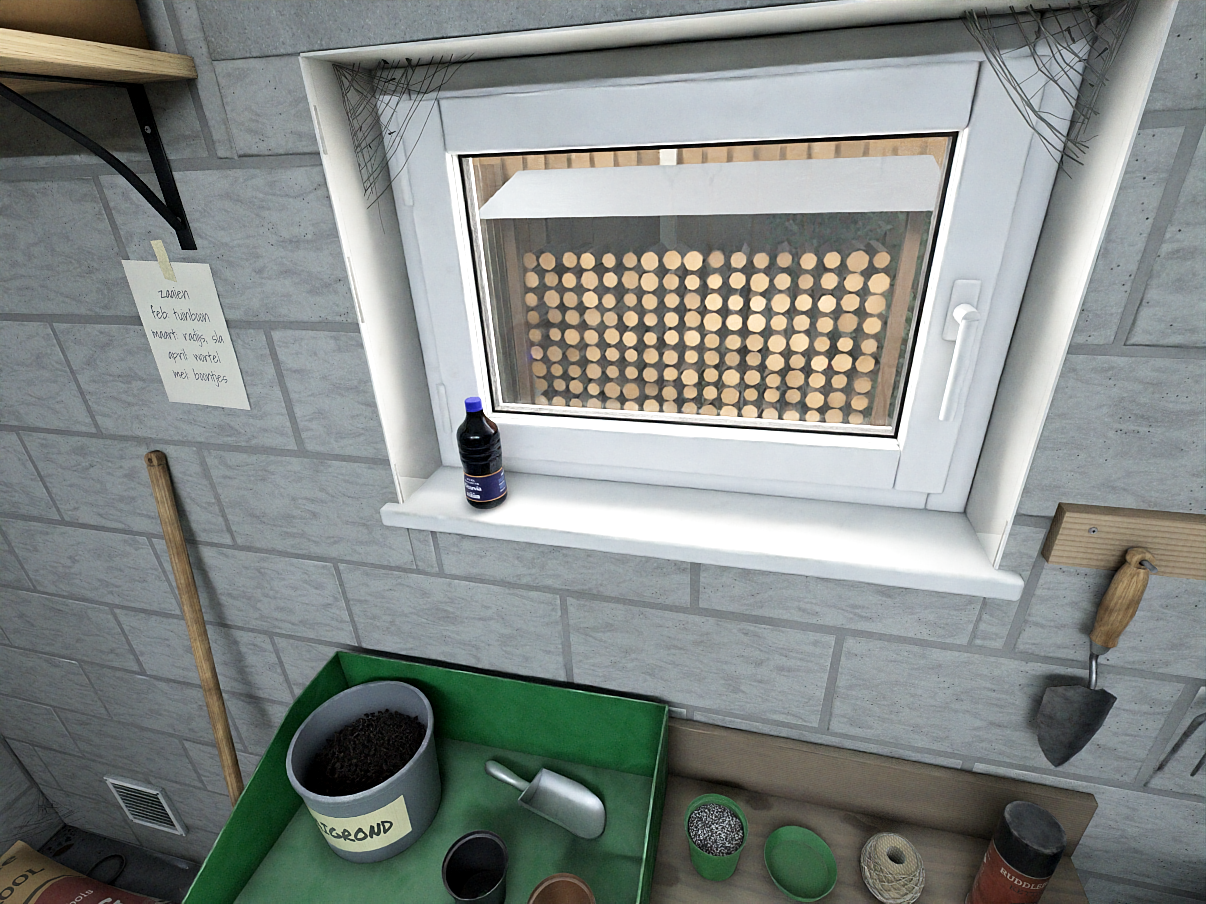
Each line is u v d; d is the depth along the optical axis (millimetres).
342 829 845
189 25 668
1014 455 689
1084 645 734
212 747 1404
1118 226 542
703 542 792
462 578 952
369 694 988
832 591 791
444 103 735
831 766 904
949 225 662
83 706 1474
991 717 817
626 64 688
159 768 1524
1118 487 642
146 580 1169
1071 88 602
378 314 821
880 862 804
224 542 1056
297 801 970
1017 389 695
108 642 1309
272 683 1220
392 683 982
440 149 761
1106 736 785
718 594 840
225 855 834
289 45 652
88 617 1284
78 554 1187
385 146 799
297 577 1051
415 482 945
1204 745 755
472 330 872
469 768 1027
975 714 821
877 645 810
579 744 1002
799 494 875
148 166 763
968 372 724
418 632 1034
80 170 791
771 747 917
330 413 866
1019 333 702
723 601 843
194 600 1064
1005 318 707
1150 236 541
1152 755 782
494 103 721
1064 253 611
